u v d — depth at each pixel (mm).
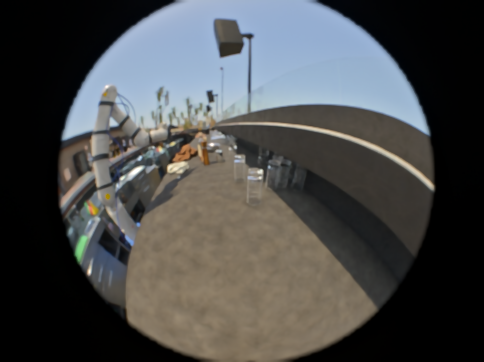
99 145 106
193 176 673
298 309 89
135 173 1049
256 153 1092
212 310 98
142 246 198
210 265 215
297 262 216
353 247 194
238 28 446
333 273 148
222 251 259
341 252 199
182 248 246
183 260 211
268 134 379
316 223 336
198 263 214
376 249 120
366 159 98
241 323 72
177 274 166
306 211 400
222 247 272
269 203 457
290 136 275
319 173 207
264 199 482
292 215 387
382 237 113
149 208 368
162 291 101
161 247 226
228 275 194
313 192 494
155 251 205
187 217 365
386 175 62
